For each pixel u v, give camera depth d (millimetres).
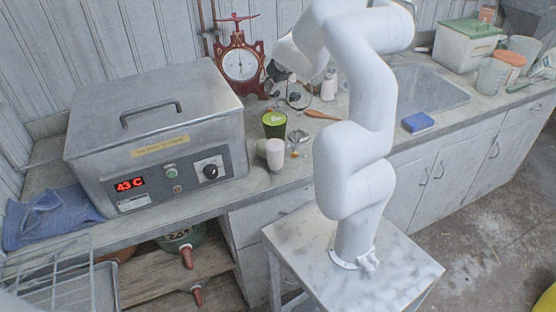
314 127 1148
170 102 760
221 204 889
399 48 550
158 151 779
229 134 843
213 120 795
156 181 806
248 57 1172
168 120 766
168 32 1148
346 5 583
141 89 892
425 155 1259
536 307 1391
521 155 1819
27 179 975
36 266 733
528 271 1609
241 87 1251
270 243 882
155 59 1190
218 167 865
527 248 1720
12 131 990
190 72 959
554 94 1504
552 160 2293
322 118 1189
